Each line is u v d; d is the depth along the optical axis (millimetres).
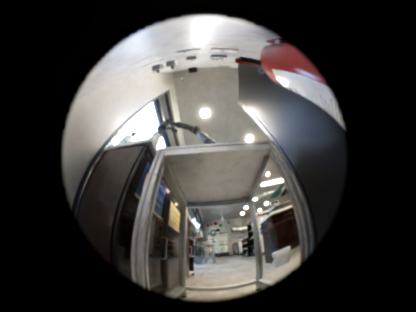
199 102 2552
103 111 468
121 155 450
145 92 1033
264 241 1331
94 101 345
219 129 3068
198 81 2185
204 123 2945
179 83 2194
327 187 192
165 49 268
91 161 417
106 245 137
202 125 2984
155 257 336
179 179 645
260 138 3243
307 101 265
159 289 171
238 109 2662
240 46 274
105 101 460
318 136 251
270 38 103
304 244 135
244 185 700
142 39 103
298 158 410
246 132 3118
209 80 2171
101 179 339
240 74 1013
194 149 483
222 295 241
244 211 7013
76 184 237
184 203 776
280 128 553
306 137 334
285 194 5927
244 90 1035
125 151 471
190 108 2653
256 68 618
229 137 3241
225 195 776
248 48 281
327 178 199
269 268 622
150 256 303
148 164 495
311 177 307
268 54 128
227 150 462
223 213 6973
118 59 152
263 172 561
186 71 1995
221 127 3026
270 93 566
